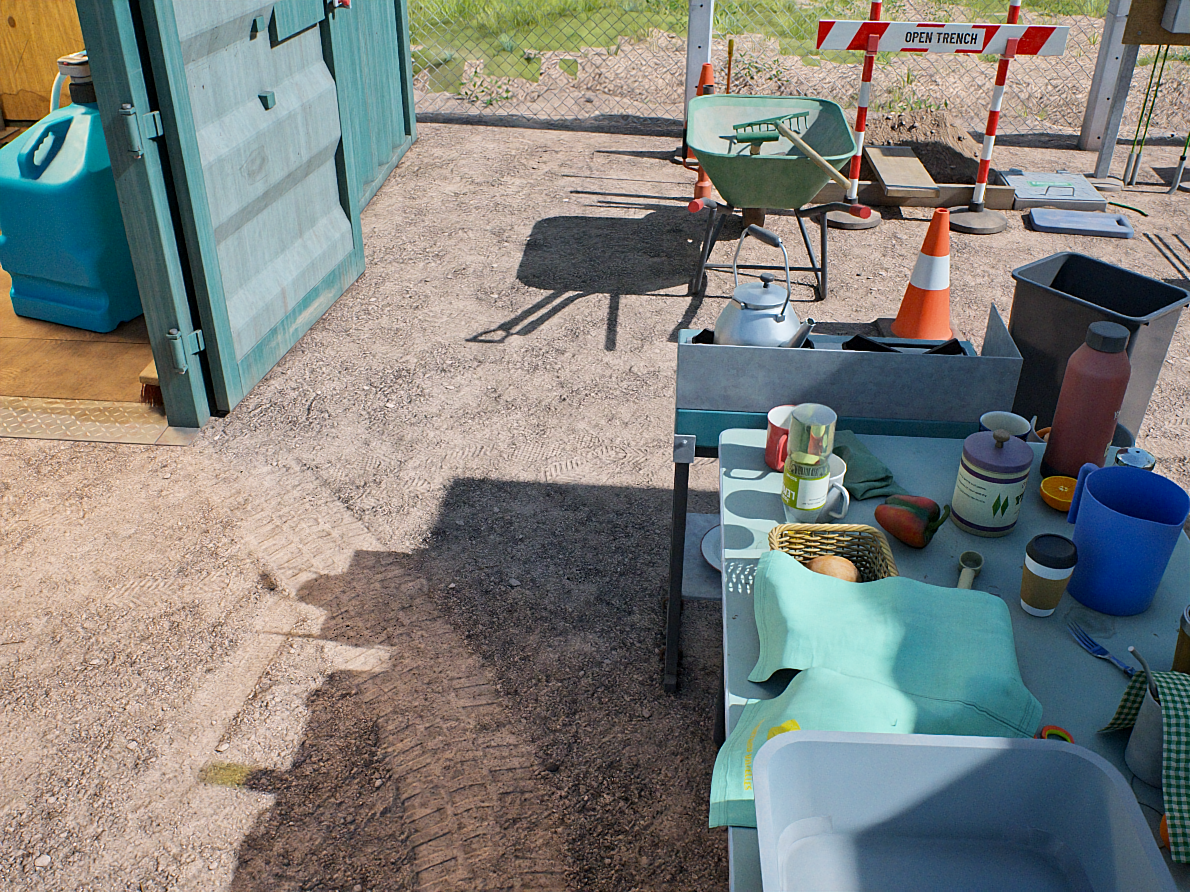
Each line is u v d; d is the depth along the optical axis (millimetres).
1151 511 1568
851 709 1261
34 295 3881
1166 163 5572
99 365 3635
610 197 5069
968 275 4343
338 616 2597
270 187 3455
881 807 1192
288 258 3680
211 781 2179
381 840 2064
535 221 4801
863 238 4666
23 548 2807
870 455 1880
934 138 5394
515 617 2600
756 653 1475
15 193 3653
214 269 3163
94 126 3719
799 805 1192
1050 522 1734
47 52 5681
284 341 3650
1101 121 5650
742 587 1591
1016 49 4403
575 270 4348
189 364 3206
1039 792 1176
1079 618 1541
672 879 1999
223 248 3279
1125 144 5840
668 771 2211
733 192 3977
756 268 4056
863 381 2000
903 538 1645
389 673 2438
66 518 2917
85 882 1982
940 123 5403
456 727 2304
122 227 3785
